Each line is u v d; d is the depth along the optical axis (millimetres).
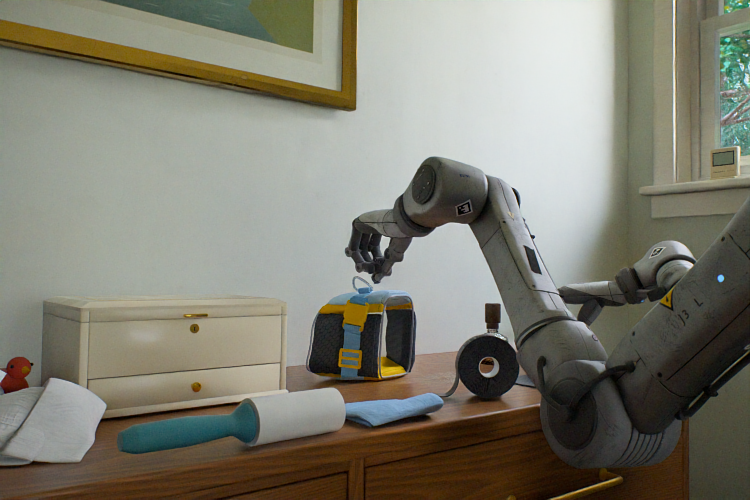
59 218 944
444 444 770
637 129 1817
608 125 1782
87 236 967
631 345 593
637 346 585
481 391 897
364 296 1031
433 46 1395
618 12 1822
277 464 623
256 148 1137
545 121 1619
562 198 1654
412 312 1070
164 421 587
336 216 1236
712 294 525
